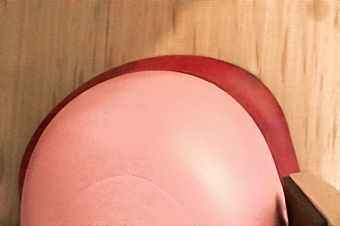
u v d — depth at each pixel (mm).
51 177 137
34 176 140
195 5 177
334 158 174
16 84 177
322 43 175
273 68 175
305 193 134
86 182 134
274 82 175
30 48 177
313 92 175
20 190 172
